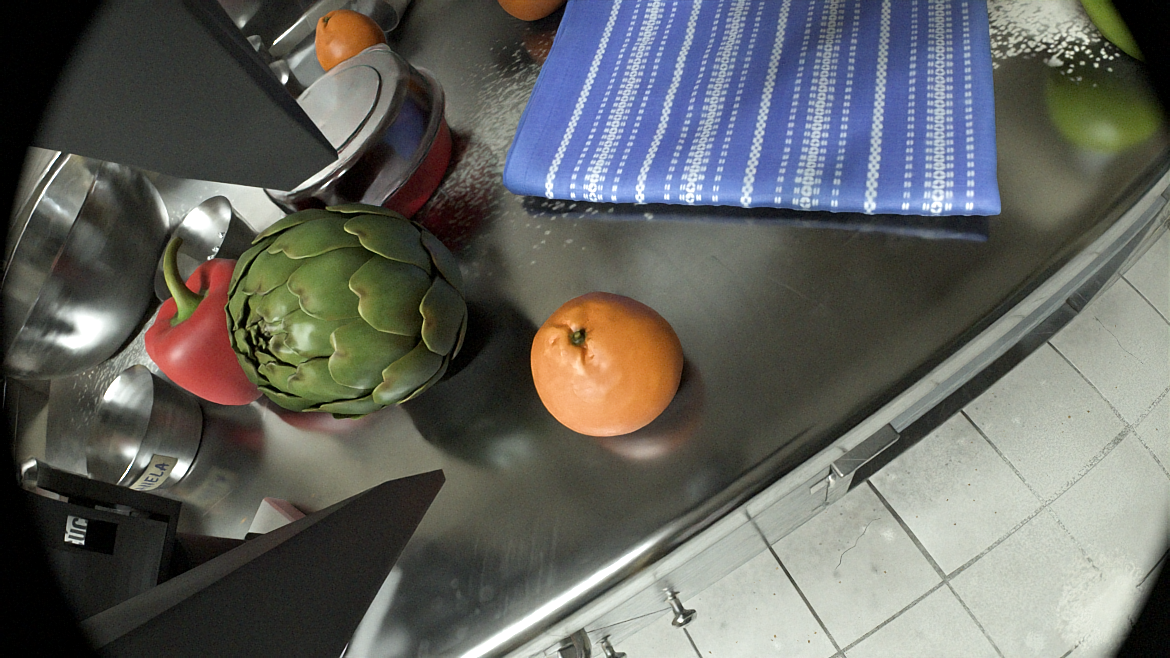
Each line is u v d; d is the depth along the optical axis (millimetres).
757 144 235
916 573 855
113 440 316
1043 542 796
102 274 345
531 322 257
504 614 205
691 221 246
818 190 215
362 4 425
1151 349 827
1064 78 204
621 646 983
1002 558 812
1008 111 209
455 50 383
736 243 233
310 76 465
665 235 248
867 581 879
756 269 225
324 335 183
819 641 869
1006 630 768
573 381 182
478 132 332
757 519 459
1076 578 753
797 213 228
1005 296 184
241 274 187
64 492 140
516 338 257
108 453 310
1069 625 729
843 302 205
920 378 189
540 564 208
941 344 187
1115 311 878
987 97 201
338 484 262
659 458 208
